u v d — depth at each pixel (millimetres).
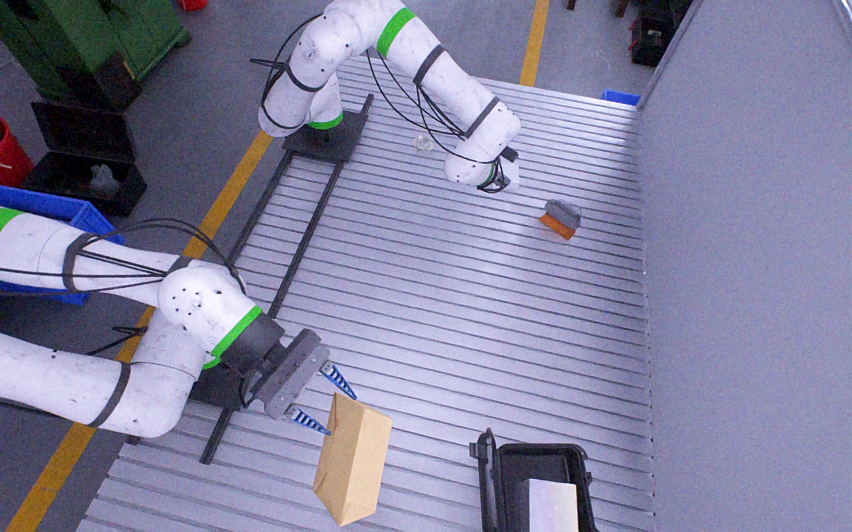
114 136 2372
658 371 1179
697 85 1325
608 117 1759
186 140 2729
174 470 1057
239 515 1005
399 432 1124
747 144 1002
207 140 2737
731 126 1086
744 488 781
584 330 1279
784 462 708
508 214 1485
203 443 1079
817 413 668
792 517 671
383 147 1620
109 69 2658
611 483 1084
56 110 2317
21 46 2543
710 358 964
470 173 1169
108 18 2610
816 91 821
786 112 892
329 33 982
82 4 2436
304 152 1555
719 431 881
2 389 729
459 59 3269
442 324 1269
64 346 2032
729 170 1052
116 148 2410
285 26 3386
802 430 688
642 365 1232
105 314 2121
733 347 895
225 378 1136
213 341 679
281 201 1471
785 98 905
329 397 1150
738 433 827
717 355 941
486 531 792
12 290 2148
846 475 602
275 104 1231
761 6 1070
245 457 1067
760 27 1054
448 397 1162
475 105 1098
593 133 1715
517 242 1428
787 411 725
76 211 2132
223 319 677
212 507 1011
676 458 1008
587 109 1779
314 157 1579
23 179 2401
